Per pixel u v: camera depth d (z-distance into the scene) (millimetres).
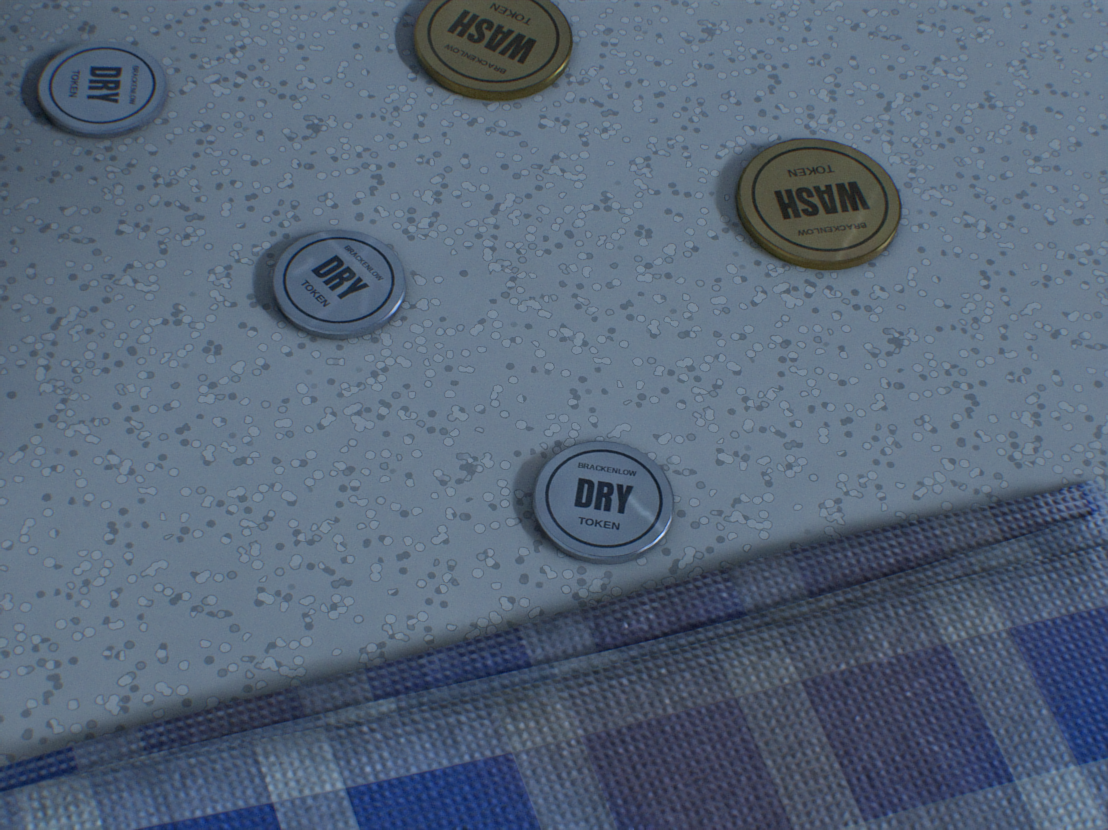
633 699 313
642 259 371
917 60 403
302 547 333
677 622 326
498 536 337
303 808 300
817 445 351
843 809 306
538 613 329
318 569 331
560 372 356
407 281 364
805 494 345
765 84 396
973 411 357
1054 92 401
